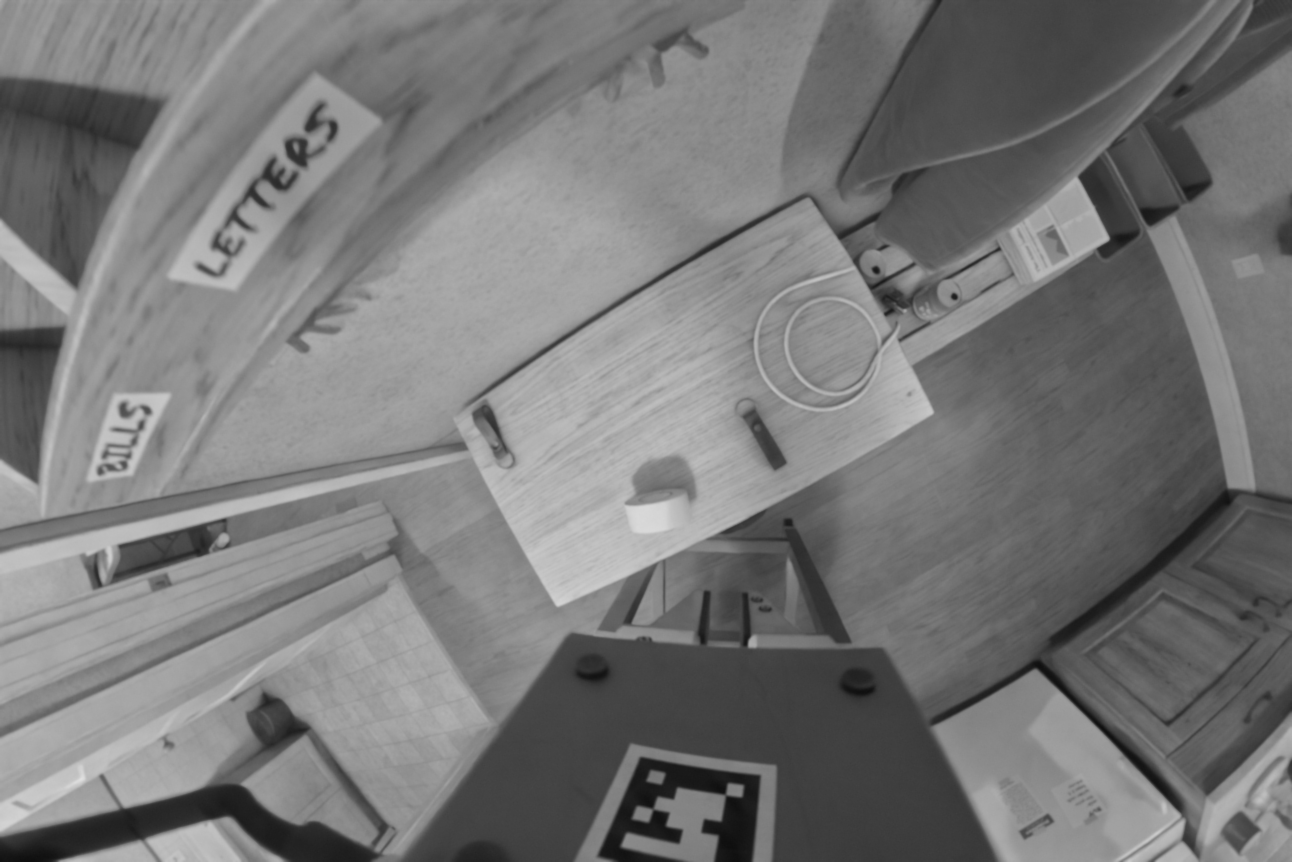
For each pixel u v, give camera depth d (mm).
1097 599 1126
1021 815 725
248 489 404
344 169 86
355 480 624
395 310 319
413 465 760
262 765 1527
